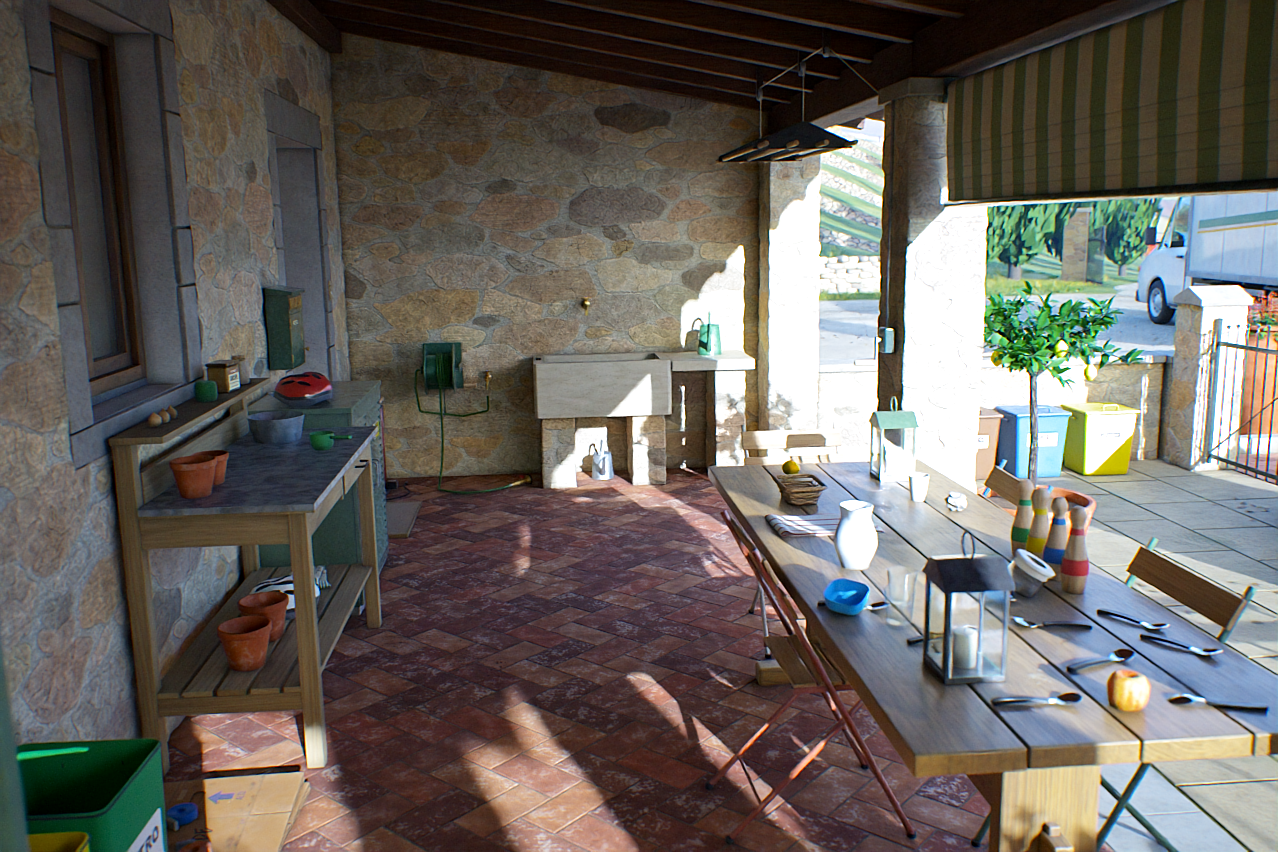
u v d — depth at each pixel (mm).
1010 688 2198
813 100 6121
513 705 3916
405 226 7251
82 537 3075
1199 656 2342
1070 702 2119
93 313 3977
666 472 7581
